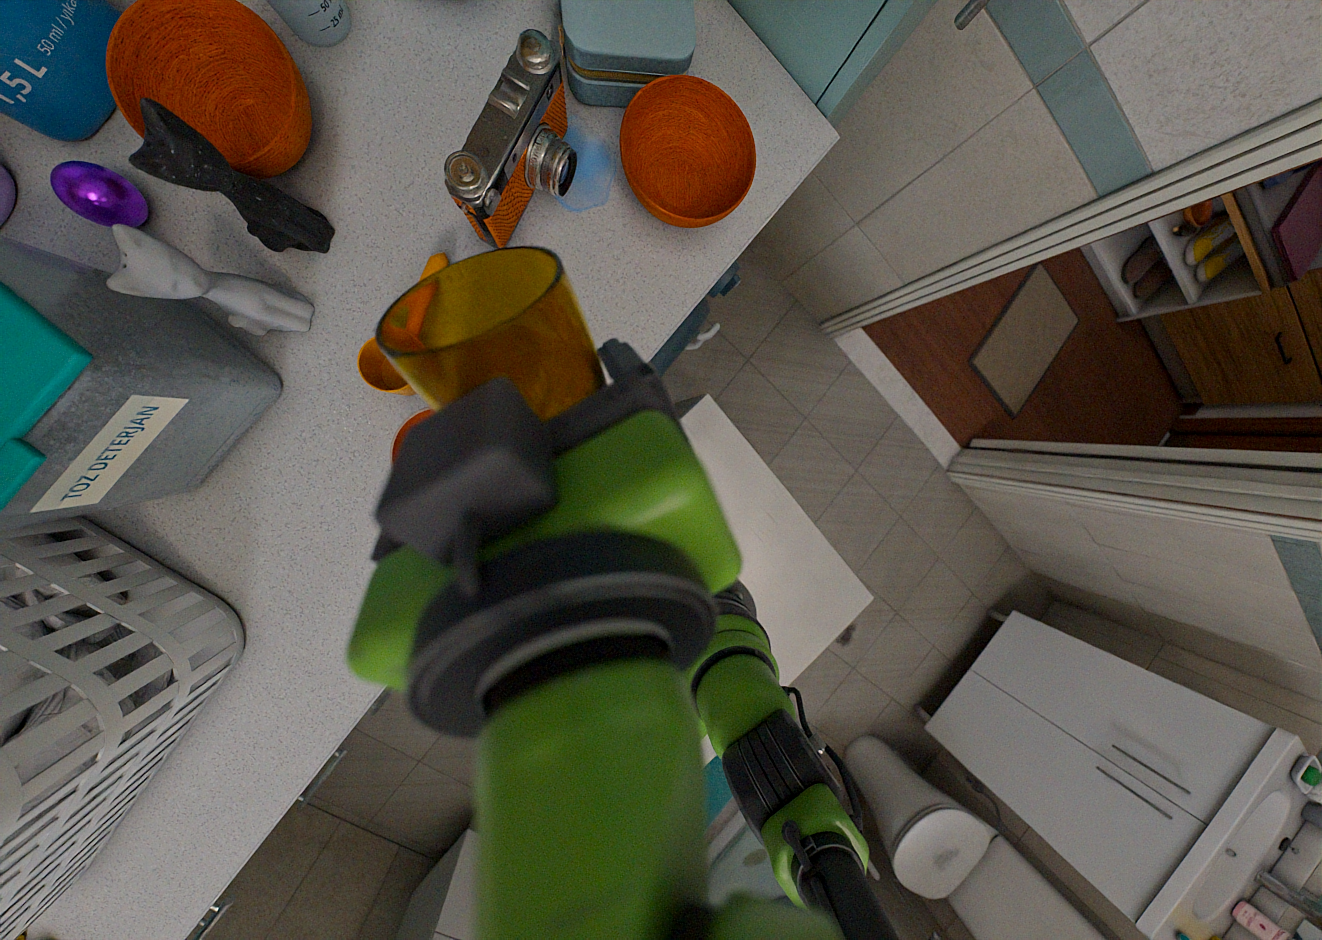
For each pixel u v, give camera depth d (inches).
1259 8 13.07
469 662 2.34
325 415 11.69
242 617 11.89
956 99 22.16
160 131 6.82
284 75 9.59
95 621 8.68
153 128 6.77
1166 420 69.97
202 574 11.49
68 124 8.97
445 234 11.73
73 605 8.61
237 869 12.83
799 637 23.46
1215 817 33.37
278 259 10.88
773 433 52.93
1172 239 51.43
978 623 65.87
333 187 10.93
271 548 11.83
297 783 12.89
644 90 10.46
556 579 2.26
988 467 53.45
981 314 57.57
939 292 34.03
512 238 12.14
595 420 3.80
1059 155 20.92
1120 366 65.41
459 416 3.07
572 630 2.51
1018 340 59.28
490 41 11.23
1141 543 41.43
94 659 8.08
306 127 9.45
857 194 32.22
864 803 66.25
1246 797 32.70
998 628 67.15
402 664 2.87
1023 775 46.88
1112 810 39.12
